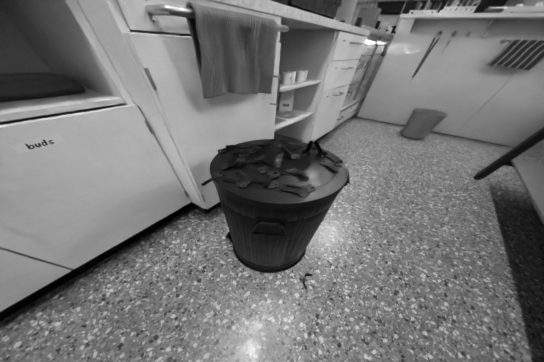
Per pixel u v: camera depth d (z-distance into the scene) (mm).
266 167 376
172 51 396
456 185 1239
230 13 391
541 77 1467
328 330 570
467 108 1807
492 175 1367
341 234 867
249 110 688
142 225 711
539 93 1525
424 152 1626
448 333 579
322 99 1162
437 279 716
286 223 383
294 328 570
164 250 758
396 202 1069
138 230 709
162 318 574
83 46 397
